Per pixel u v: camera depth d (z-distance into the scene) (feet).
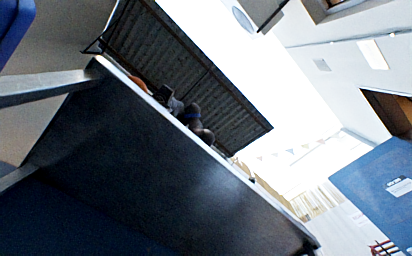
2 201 1.738
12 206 1.760
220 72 5.640
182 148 1.838
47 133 1.752
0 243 1.562
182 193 2.111
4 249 1.555
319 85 7.997
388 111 5.968
